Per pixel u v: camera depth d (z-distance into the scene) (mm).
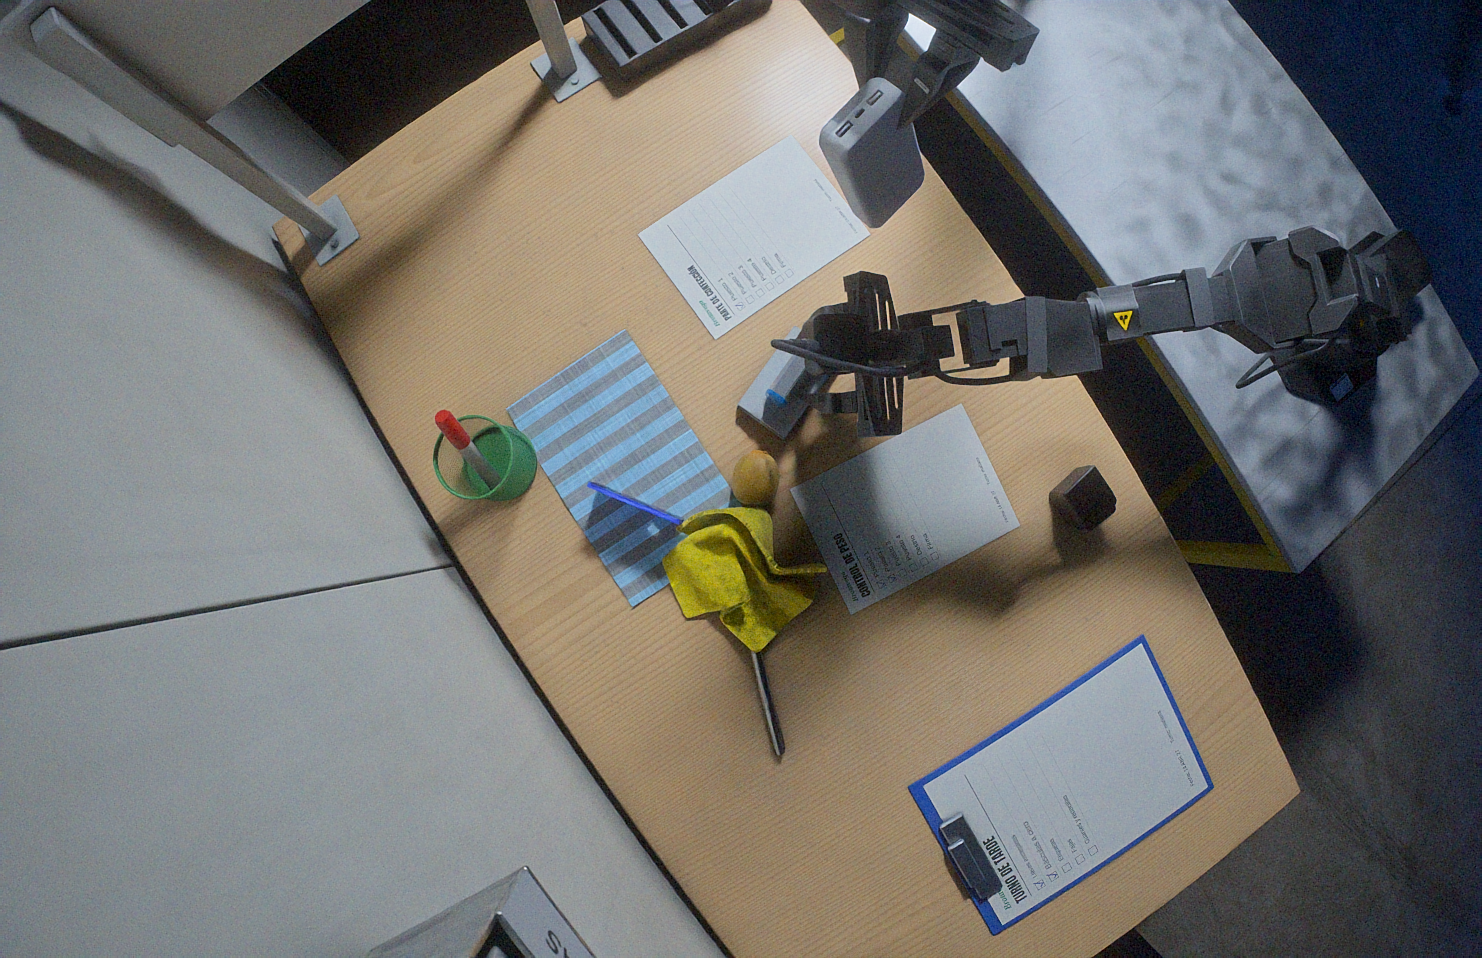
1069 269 1578
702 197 824
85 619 305
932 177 822
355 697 497
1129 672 797
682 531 801
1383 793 1524
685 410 818
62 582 302
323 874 358
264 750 377
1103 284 871
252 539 487
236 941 278
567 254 826
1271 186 848
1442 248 1564
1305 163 848
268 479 554
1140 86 855
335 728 453
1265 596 1547
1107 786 793
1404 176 1572
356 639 545
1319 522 834
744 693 808
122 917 233
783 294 820
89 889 227
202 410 511
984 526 808
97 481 362
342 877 370
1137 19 858
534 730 758
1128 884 792
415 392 824
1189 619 802
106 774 268
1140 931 1527
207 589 410
